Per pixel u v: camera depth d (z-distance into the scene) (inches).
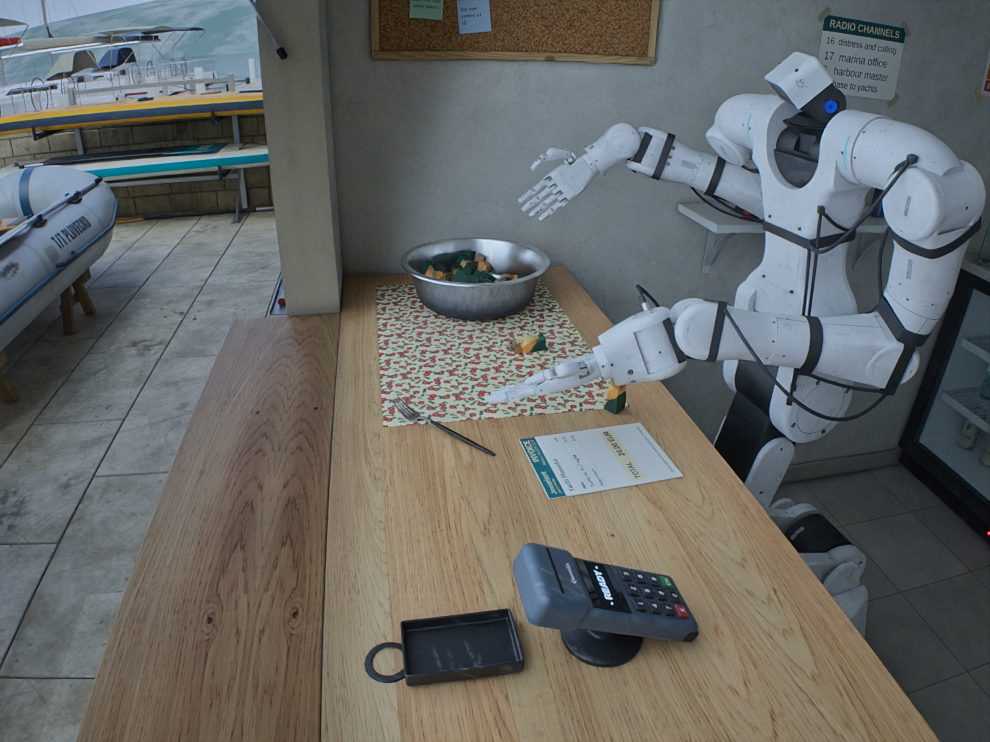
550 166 63.02
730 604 27.26
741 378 45.19
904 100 65.86
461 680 23.85
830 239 36.70
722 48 60.10
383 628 26.03
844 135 31.81
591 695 23.27
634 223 67.51
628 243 68.49
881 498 86.86
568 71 58.88
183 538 30.22
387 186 61.11
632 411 41.93
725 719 22.11
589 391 44.12
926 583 71.52
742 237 70.60
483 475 35.65
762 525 31.94
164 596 26.80
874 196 65.58
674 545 30.74
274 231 202.19
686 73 60.77
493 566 29.45
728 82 61.87
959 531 79.64
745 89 62.49
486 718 22.36
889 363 34.20
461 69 57.16
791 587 28.03
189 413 104.64
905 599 69.48
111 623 64.90
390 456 37.05
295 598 27.27
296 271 53.47
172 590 27.16
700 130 63.83
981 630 64.04
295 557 29.53
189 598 26.83
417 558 29.80
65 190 131.72
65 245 111.51
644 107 61.75
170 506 32.30
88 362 120.07
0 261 92.75
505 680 23.89
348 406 41.86
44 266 102.72
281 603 26.96
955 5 61.22
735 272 72.60
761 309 42.75
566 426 40.23
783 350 35.09
